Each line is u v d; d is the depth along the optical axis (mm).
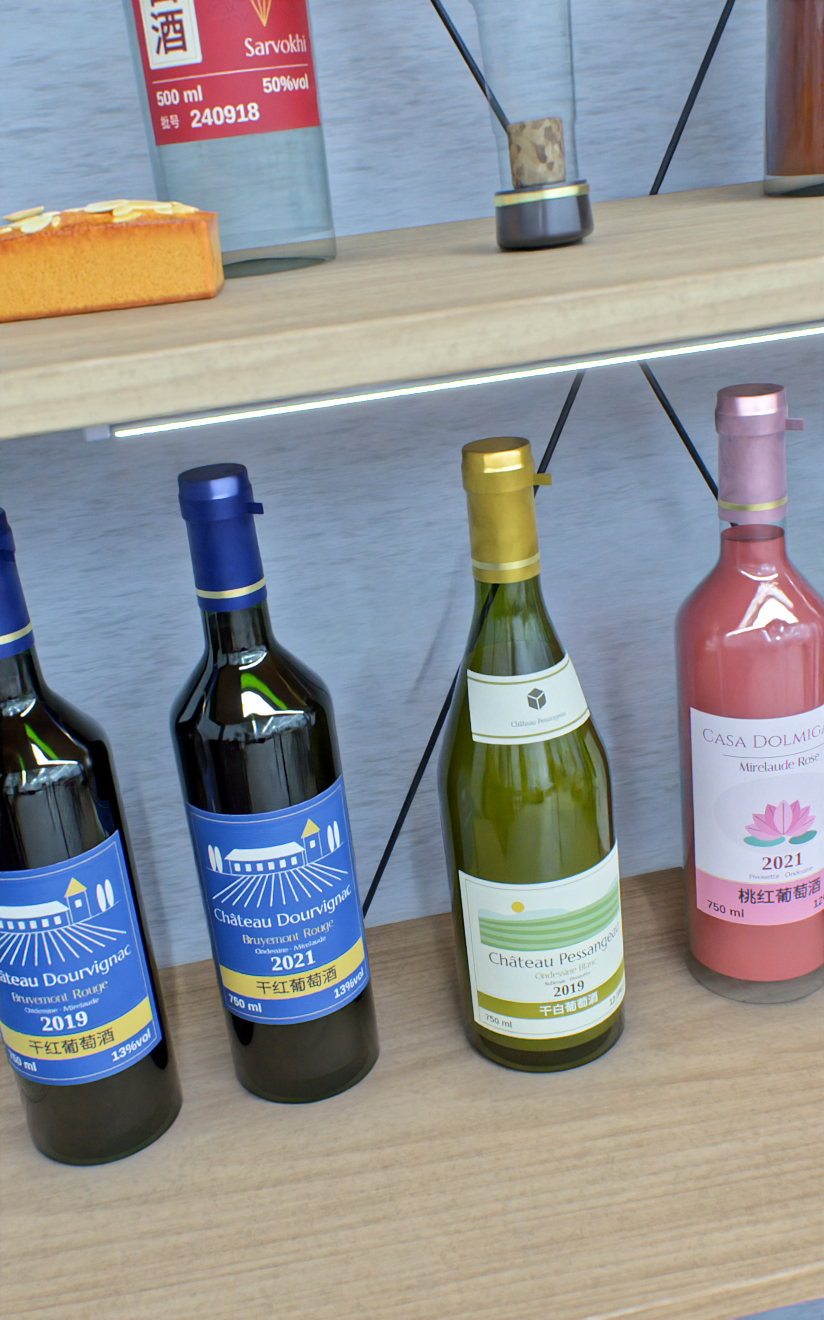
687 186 706
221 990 649
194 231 456
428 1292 542
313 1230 579
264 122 500
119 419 372
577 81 678
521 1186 589
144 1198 608
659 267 409
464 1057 672
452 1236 567
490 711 599
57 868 573
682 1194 574
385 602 757
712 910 675
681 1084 637
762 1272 532
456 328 380
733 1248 545
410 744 790
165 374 370
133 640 739
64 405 368
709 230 489
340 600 752
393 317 377
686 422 751
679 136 660
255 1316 540
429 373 383
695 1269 537
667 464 758
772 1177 577
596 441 746
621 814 832
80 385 367
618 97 684
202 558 576
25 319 468
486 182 688
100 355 371
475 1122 629
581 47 673
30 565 715
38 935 582
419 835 812
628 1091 636
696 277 387
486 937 633
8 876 571
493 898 622
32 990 593
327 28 650
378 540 743
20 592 563
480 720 602
